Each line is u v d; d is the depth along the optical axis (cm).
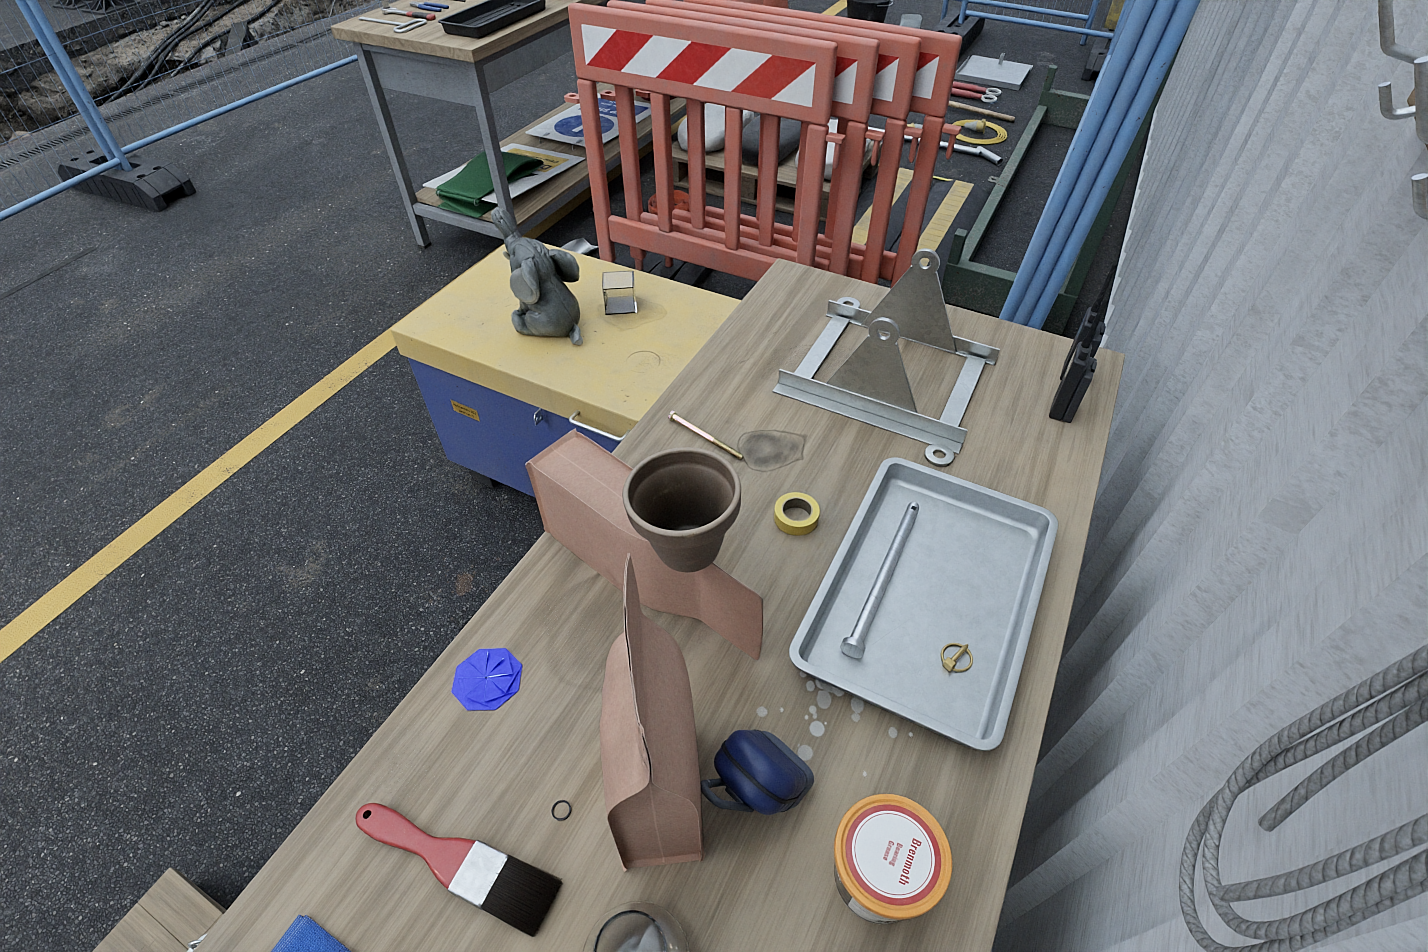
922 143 218.8
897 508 98.5
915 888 60.5
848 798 73.4
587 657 84.3
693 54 210.5
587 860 69.6
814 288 134.5
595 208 267.7
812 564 92.9
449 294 190.2
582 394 163.2
